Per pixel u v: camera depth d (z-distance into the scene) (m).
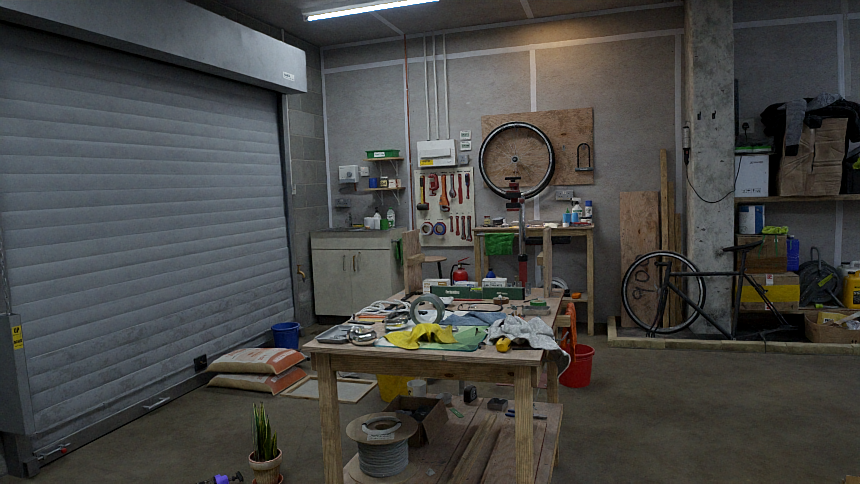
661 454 2.433
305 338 4.693
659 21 4.386
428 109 5.079
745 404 2.911
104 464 2.530
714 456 2.382
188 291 3.525
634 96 4.509
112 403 2.908
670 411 2.886
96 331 2.852
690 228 4.254
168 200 3.390
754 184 4.005
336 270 5.015
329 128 5.417
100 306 2.880
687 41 4.186
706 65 4.014
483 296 2.214
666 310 4.397
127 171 3.095
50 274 2.613
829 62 4.032
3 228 2.401
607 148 4.620
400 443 1.806
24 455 2.416
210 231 3.749
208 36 3.379
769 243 4.000
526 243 3.287
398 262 5.025
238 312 4.004
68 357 2.679
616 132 4.584
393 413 1.962
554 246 4.846
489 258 5.044
